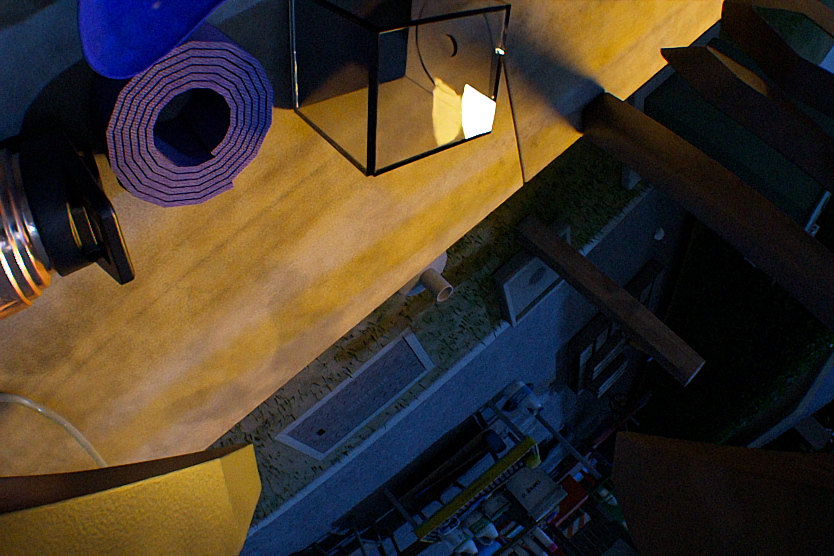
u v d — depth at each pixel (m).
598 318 4.058
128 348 0.326
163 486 0.062
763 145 1.759
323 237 0.384
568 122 0.490
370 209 0.397
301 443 2.111
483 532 3.629
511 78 0.402
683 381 1.673
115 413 0.350
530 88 0.424
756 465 0.051
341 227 0.389
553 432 3.861
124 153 0.202
